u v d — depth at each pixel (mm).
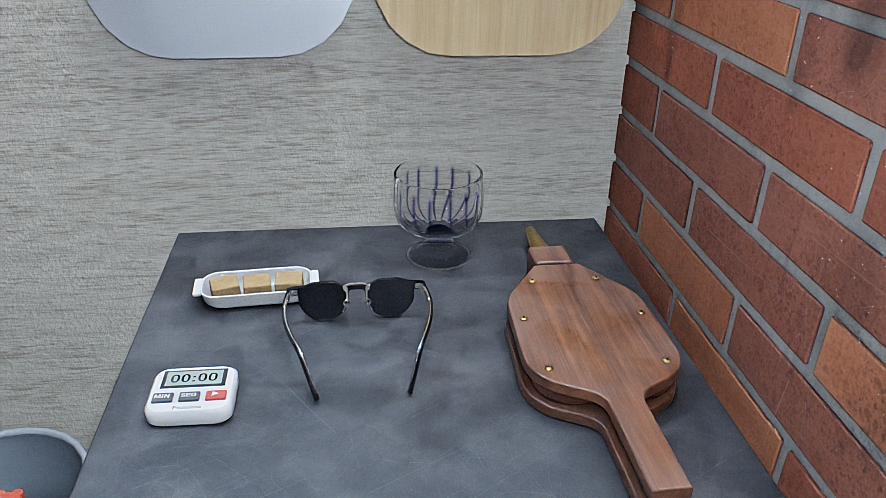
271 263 893
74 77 892
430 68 942
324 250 925
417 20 852
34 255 994
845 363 541
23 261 996
